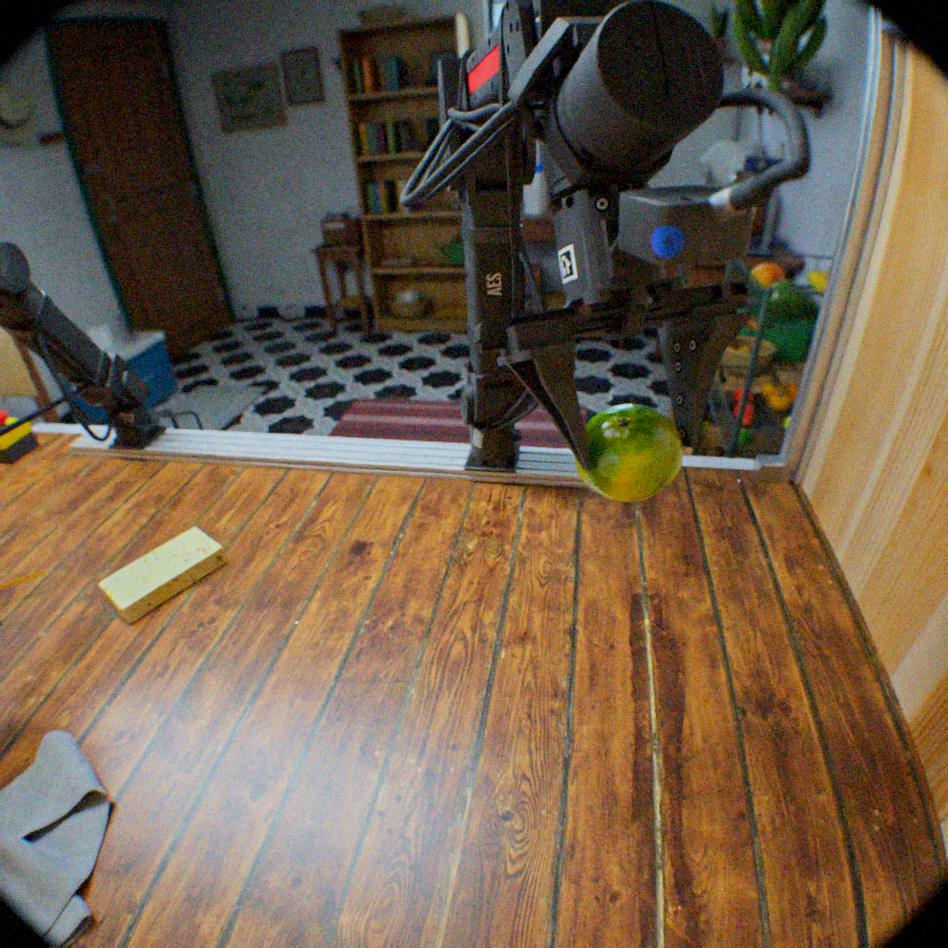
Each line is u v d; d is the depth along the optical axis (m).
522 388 0.646
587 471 0.331
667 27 0.209
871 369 0.528
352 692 0.485
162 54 3.020
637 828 0.374
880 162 0.478
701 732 0.432
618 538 0.635
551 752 0.428
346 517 0.697
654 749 0.424
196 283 3.674
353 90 2.974
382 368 3.205
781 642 0.498
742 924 0.313
